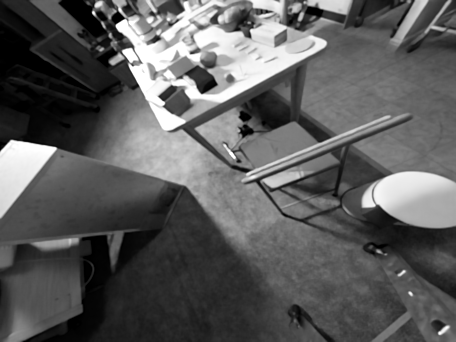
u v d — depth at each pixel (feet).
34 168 1.937
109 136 6.675
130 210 3.128
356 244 2.888
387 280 2.590
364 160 3.406
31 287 2.590
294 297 2.848
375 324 2.440
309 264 2.974
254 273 3.176
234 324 2.947
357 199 2.464
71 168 2.158
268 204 3.633
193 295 3.342
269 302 2.924
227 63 2.252
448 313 1.294
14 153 2.282
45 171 1.943
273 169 1.173
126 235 4.441
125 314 3.597
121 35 2.017
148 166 5.275
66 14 5.565
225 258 3.446
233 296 3.126
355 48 4.678
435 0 3.302
